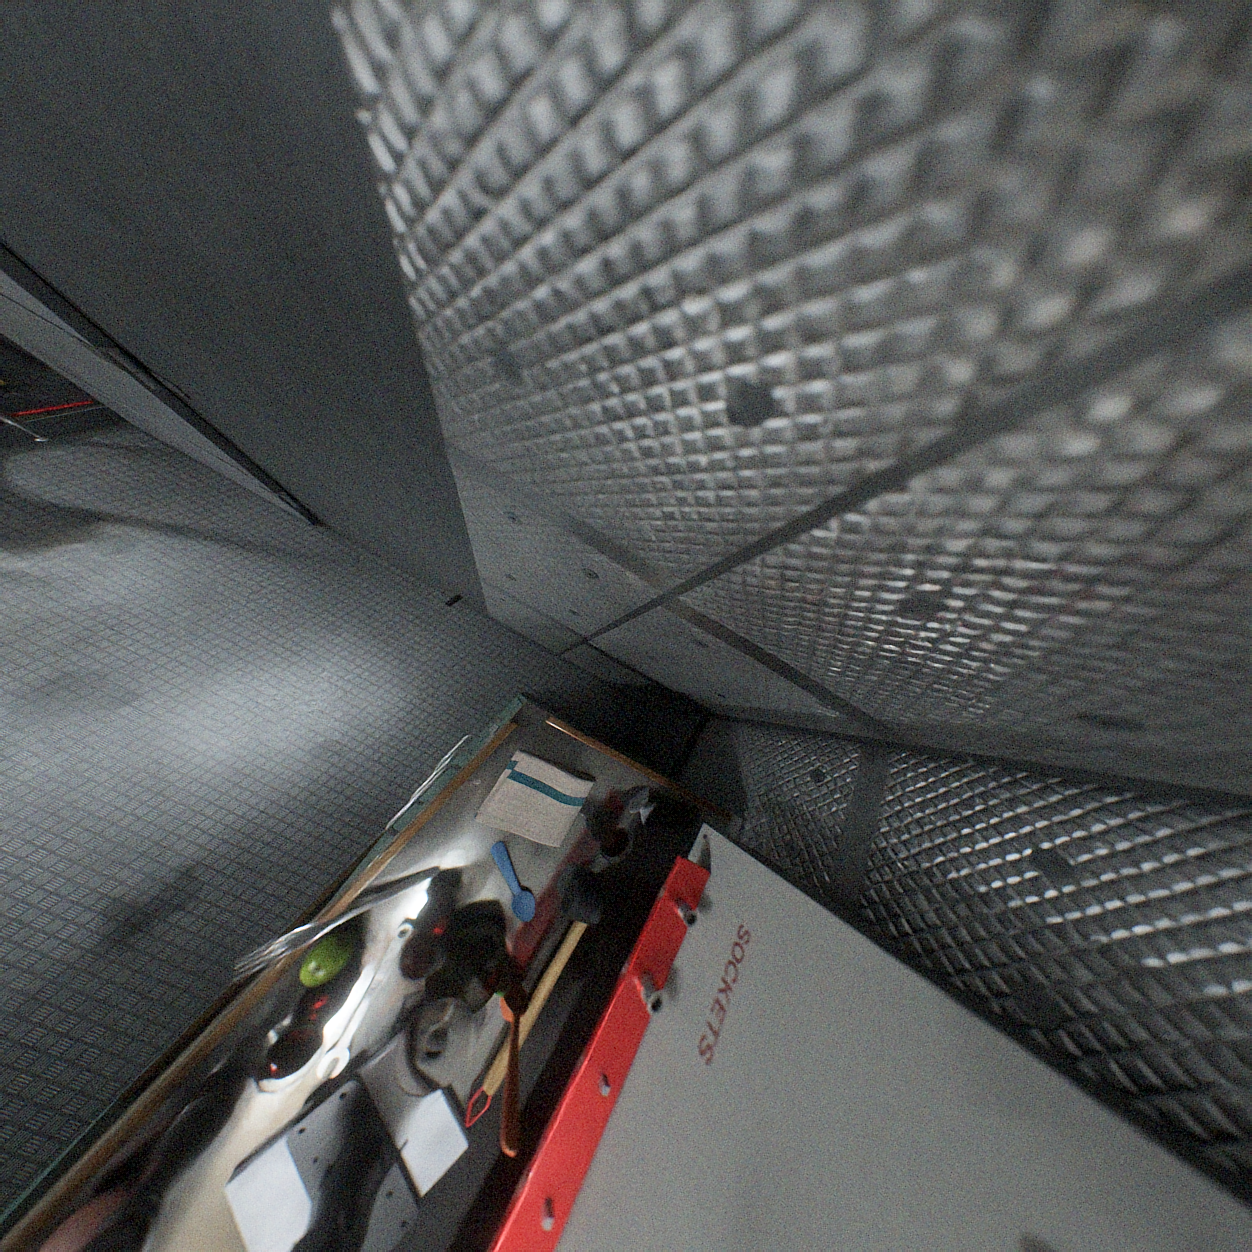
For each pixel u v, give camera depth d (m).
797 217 0.139
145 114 0.238
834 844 0.552
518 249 0.197
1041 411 0.156
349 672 1.281
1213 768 0.287
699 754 1.021
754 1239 0.238
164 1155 0.319
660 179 0.147
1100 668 0.255
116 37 0.204
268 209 0.257
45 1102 0.743
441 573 1.197
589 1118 0.348
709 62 0.118
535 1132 0.440
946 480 0.197
